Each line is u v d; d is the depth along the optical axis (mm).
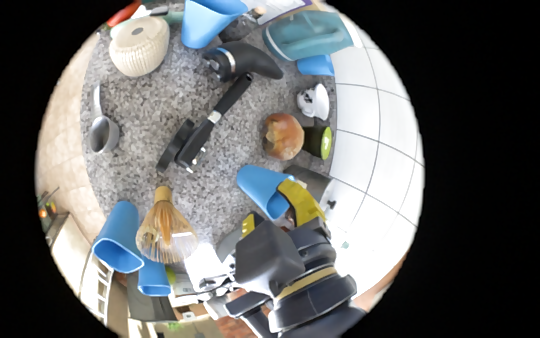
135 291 677
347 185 256
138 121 129
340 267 237
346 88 176
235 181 243
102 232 73
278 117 202
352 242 218
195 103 160
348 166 247
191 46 109
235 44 96
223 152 210
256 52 110
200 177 205
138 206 165
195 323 1606
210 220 247
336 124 260
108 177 126
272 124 202
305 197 84
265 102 213
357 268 161
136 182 154
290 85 227
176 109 150
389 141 99
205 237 258
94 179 111
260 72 151
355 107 176
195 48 119
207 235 259
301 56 146
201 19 51
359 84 128
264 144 236
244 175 213
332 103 235
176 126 160
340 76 173
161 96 132
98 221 703
